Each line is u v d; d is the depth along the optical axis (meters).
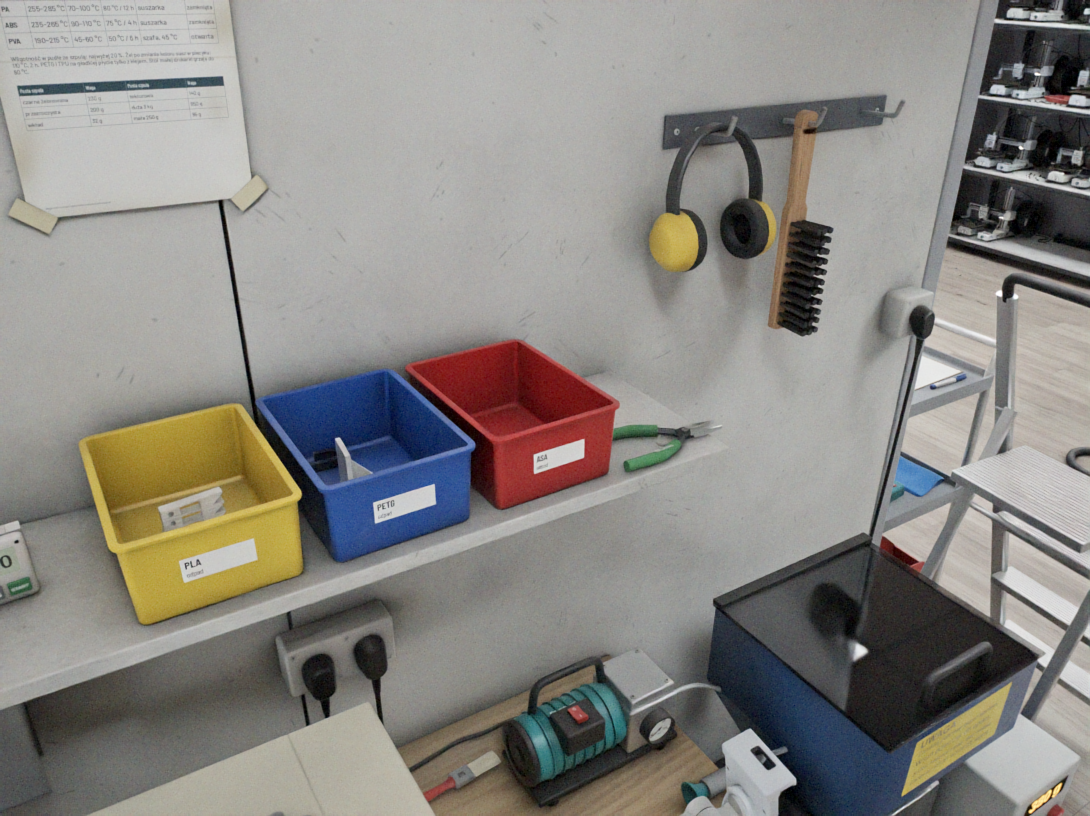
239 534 0.719
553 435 0.857
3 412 0.795
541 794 1.146
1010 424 1.947
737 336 1.276
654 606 1.430
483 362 1.019
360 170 0.882
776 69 1.115
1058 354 4.651
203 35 0.755
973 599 2.850
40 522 0.842
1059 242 6.131
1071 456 3.617
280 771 0.876
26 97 0.705
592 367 1.152
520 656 1.305
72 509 0.864
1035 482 1.868
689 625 1.504
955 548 3.099
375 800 0.846
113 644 0.693
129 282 0.809
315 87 0.827
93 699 0.960
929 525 3.225
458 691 1.264
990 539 3.148
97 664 0.680
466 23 0.879
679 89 1.048
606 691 1.192
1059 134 5.860
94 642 0.694
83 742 0.974
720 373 1.288
